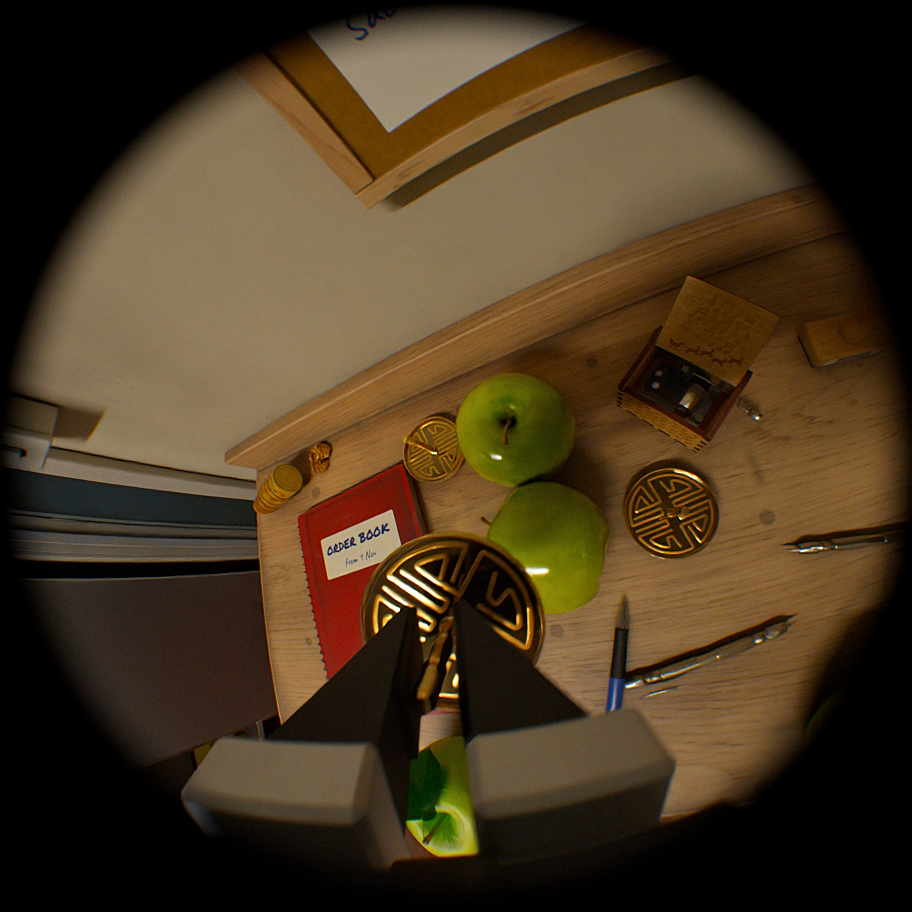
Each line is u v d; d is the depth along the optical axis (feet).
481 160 0.452
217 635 3.855
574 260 0.698
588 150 0.451
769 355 0.608
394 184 0.423
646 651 0.613
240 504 4.171
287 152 0.374
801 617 0.490
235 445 1.200
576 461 0.764
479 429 0.640
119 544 2.730
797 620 0.482
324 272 0.601
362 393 0.963
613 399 0.753
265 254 0.525
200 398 0.868
